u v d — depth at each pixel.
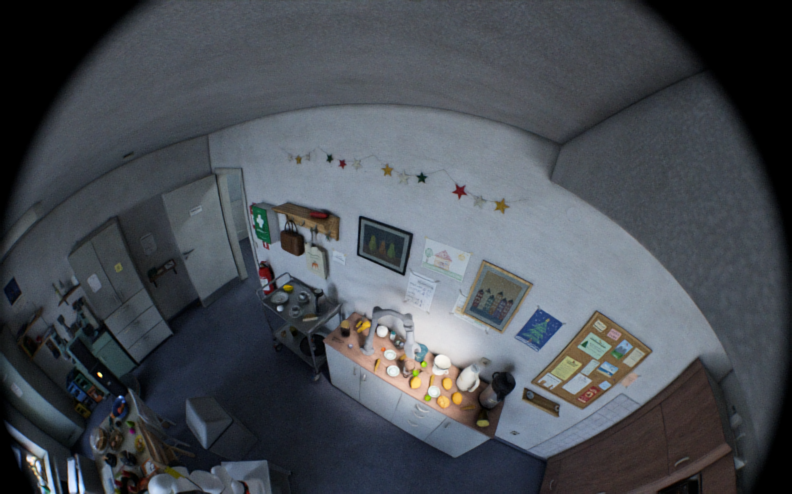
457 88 0.437
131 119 0.183
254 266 3.936
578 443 1.577
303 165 1.503
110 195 1.013
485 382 1.792
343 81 0.494
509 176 0.915
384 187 1.314
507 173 0.911
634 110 0.097
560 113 0.319
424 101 0.742
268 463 1.250
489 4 0.063
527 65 0.172
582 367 1.213
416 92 0.590
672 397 0.693
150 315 1.990
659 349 0.782
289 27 0.124
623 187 0.156
